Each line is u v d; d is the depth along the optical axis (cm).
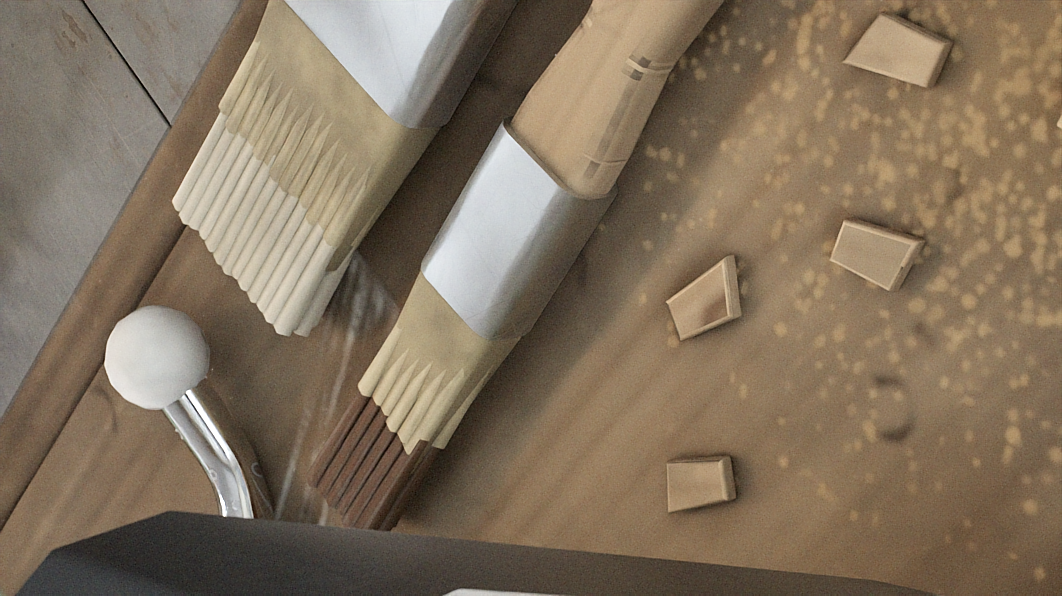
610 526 36.6
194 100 42.8
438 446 38.2
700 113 33.6
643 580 6.0
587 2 34.9
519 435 37.8
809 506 33.4
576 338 36.4
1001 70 29.7
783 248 32.9
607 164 33.8
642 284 35.1
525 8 35.9
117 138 189.2
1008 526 30.9
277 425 42.7
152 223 44.5
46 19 193.9
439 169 38.1
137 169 187.8
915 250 30.9
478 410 38.4
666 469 35.4
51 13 193.2
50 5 193.1
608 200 34.6
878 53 30.7
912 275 31.3
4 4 198.4
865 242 31.4
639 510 36.0
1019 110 29.6
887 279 31.2
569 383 36.7
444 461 39.3
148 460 46.0
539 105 34.2
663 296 34.8
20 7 196.6
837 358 32.5
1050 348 29.9
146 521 5.3
